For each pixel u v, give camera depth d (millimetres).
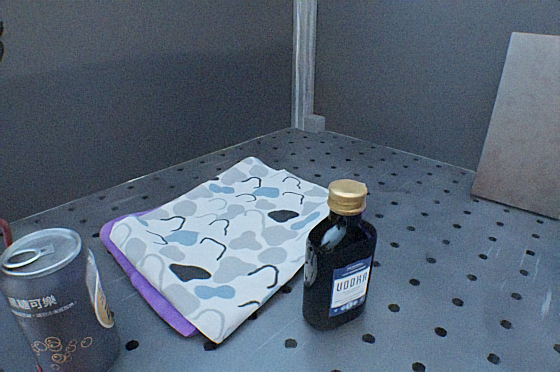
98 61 506
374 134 793
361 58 753
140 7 528
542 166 506
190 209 486
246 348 302
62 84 477
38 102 460
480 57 591
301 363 289
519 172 526
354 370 282
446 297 358
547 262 406
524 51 515
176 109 639
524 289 364
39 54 442
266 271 374
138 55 552
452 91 645
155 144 628
